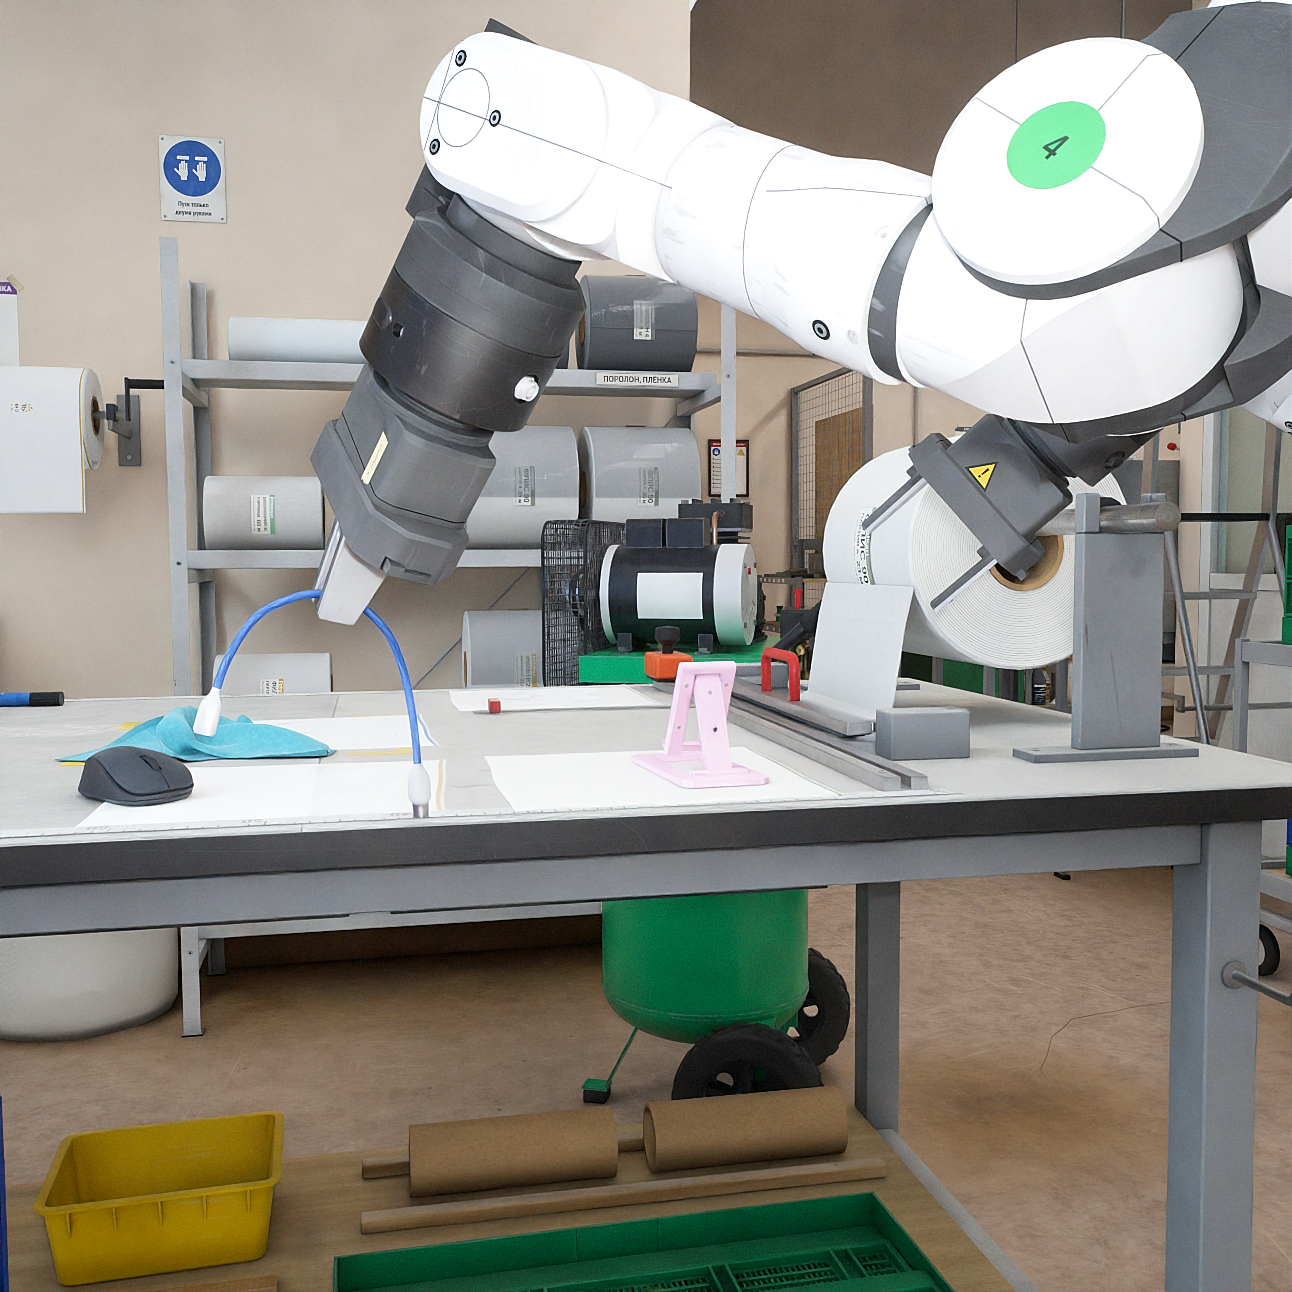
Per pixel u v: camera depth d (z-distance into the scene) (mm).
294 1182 1656
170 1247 1439
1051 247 370
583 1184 1645
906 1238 1370
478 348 572
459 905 949
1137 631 1138
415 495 604
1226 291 421
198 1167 1604
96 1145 1576
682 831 916
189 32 3085
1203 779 1032
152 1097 2466
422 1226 1539
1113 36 7633
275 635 3218
